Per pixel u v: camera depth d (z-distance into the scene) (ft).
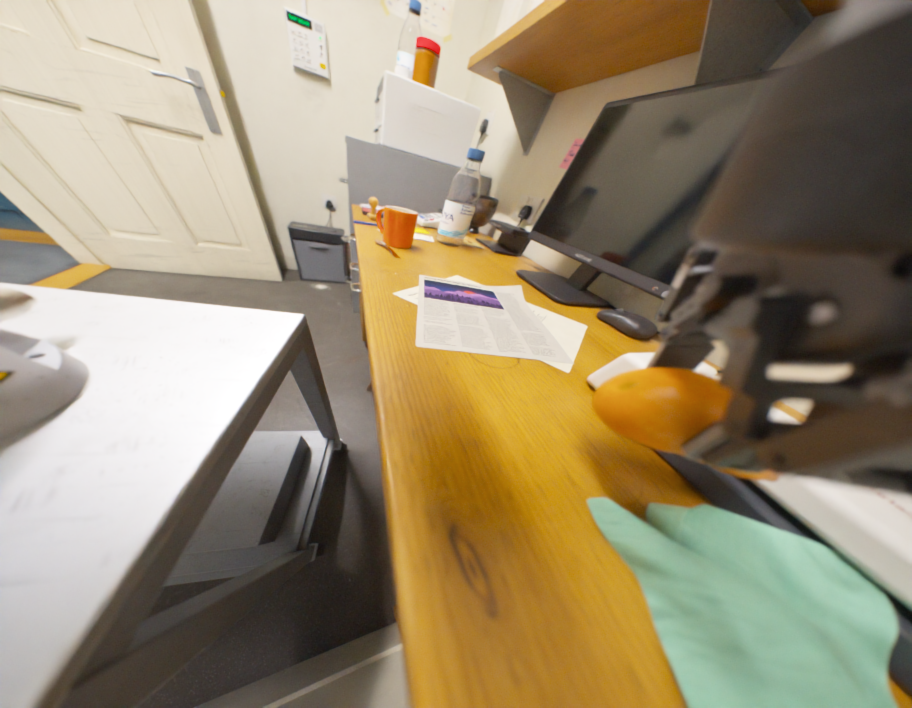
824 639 0.317
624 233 1.402
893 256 0.165
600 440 0.681
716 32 1.041
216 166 3.508
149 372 0.580
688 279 0.410
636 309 1.733
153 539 0.367
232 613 0.642
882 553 0.396
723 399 0.362
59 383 0.473
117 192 3.527
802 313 0.220
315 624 1.602
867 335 0.176
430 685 0.292
